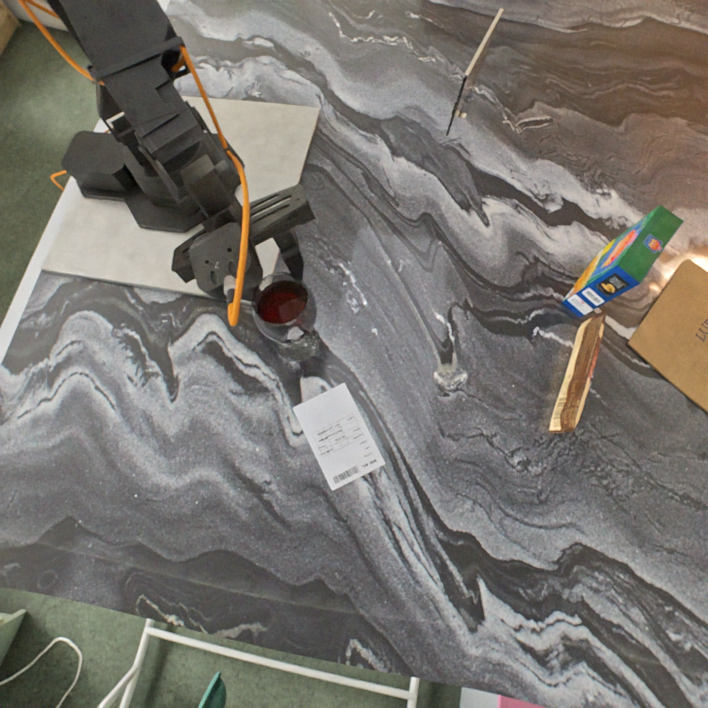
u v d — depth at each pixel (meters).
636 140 0.623
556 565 0.439
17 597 1.203
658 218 0.428
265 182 0.572
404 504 0.463
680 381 0.499
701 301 0.533
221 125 0.607
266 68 0.665
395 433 0.486
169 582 0.434
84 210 0.563
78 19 0.222
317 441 0.483
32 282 0.548
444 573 0.439
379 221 0.569
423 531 0.453
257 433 0.486
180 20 0.706
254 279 0.273
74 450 0.477
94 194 0.561
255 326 0.524
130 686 1.092
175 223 0.543
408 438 0.485
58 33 1.945
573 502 0.460
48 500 0.459
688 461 0.473
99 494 0.462
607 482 0.466
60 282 0.545
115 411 0.492
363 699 1.125
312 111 0.614
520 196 0.585
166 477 0.469
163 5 0.722
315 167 0.597
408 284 0.541
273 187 0.570
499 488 0.467
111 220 0.557
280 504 0.462
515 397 0.498
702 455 0.475
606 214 0.579
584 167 0.605
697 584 0.434
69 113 1.792
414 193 0.583
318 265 0.549
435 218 0.571
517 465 0.474
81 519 0.453
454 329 0.523
